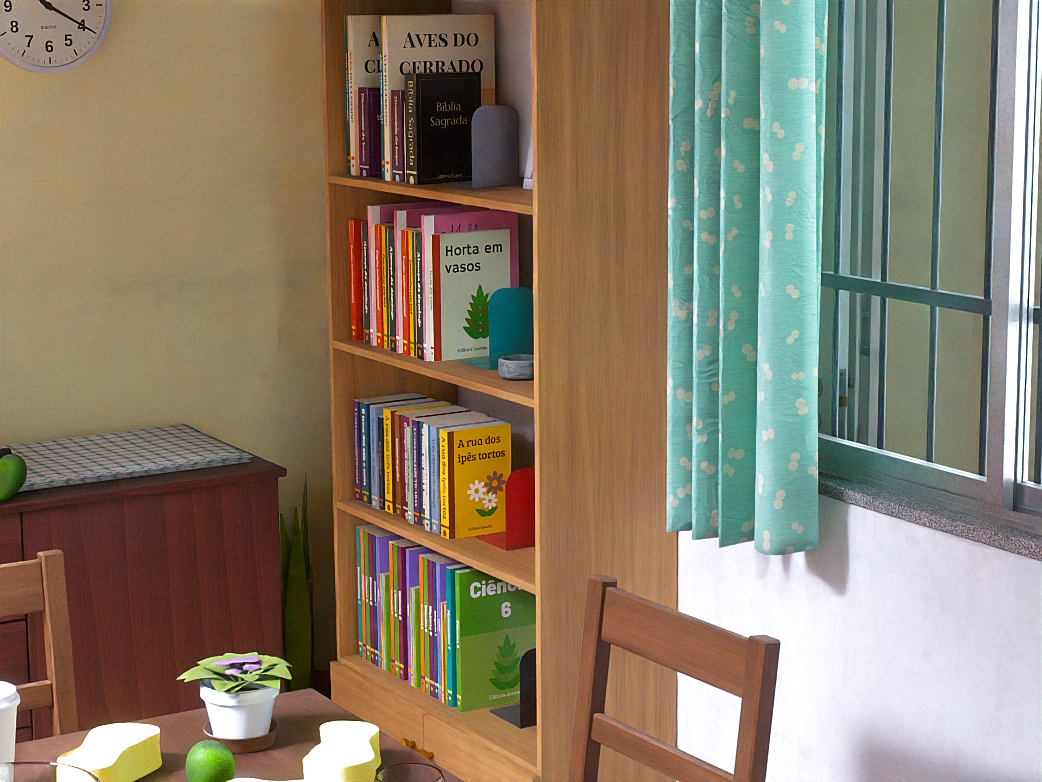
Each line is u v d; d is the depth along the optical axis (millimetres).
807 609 3604
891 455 3450
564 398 3734
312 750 2847
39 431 4717
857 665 3507
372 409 4326
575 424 3754
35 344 4683
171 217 4799
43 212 4647
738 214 3386
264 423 4992
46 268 4669
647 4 3700
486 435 4116
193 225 4829
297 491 5063
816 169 3431
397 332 4201
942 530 3281
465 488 4110
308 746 3019
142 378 4821
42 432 4721
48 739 3057
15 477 4226
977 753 3282
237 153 4857
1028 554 3128
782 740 3701
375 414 4319
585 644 3215
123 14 4672
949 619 3306
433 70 4176
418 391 4490
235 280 4901
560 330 3709
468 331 4133
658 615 3083
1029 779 3191
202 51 4778
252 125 4865
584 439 3768
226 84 4818
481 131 3984
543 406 3714
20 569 3354
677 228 3489
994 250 3197
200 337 4878
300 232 4966
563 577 3790
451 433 4076
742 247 3400
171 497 4400
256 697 2976
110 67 4675
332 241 4336
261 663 3031
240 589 4512
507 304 4006
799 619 3626
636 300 3780
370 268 4271
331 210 4325
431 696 4236
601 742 3192
